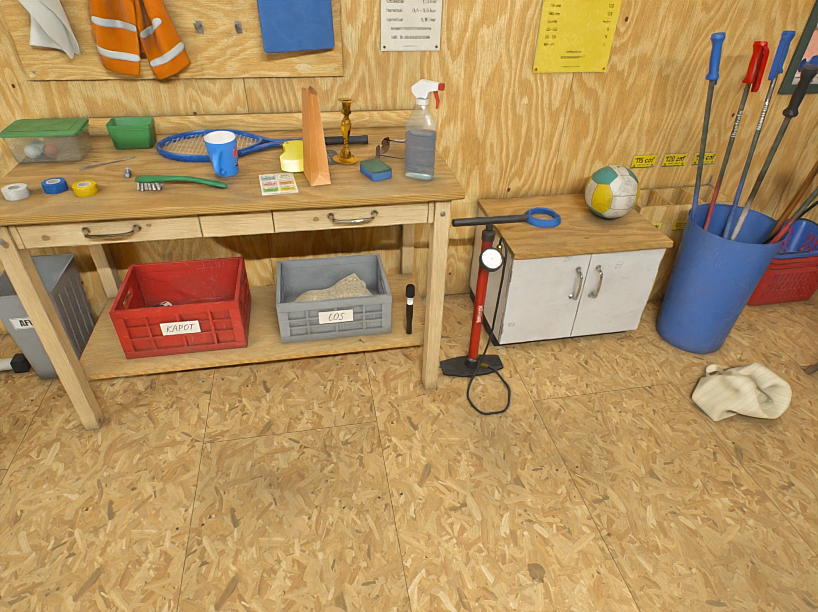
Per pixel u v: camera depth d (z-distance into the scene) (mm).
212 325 1797
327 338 1924
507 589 1417
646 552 1512
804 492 1691
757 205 2572
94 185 1428
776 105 2270
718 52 1726
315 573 1436
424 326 2005
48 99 1733
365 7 1754
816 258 2362
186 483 1651
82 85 1728
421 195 1503
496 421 1894
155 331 1776
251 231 1508
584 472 1728
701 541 1545
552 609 1379
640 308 2182
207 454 1742
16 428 1806
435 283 1731
